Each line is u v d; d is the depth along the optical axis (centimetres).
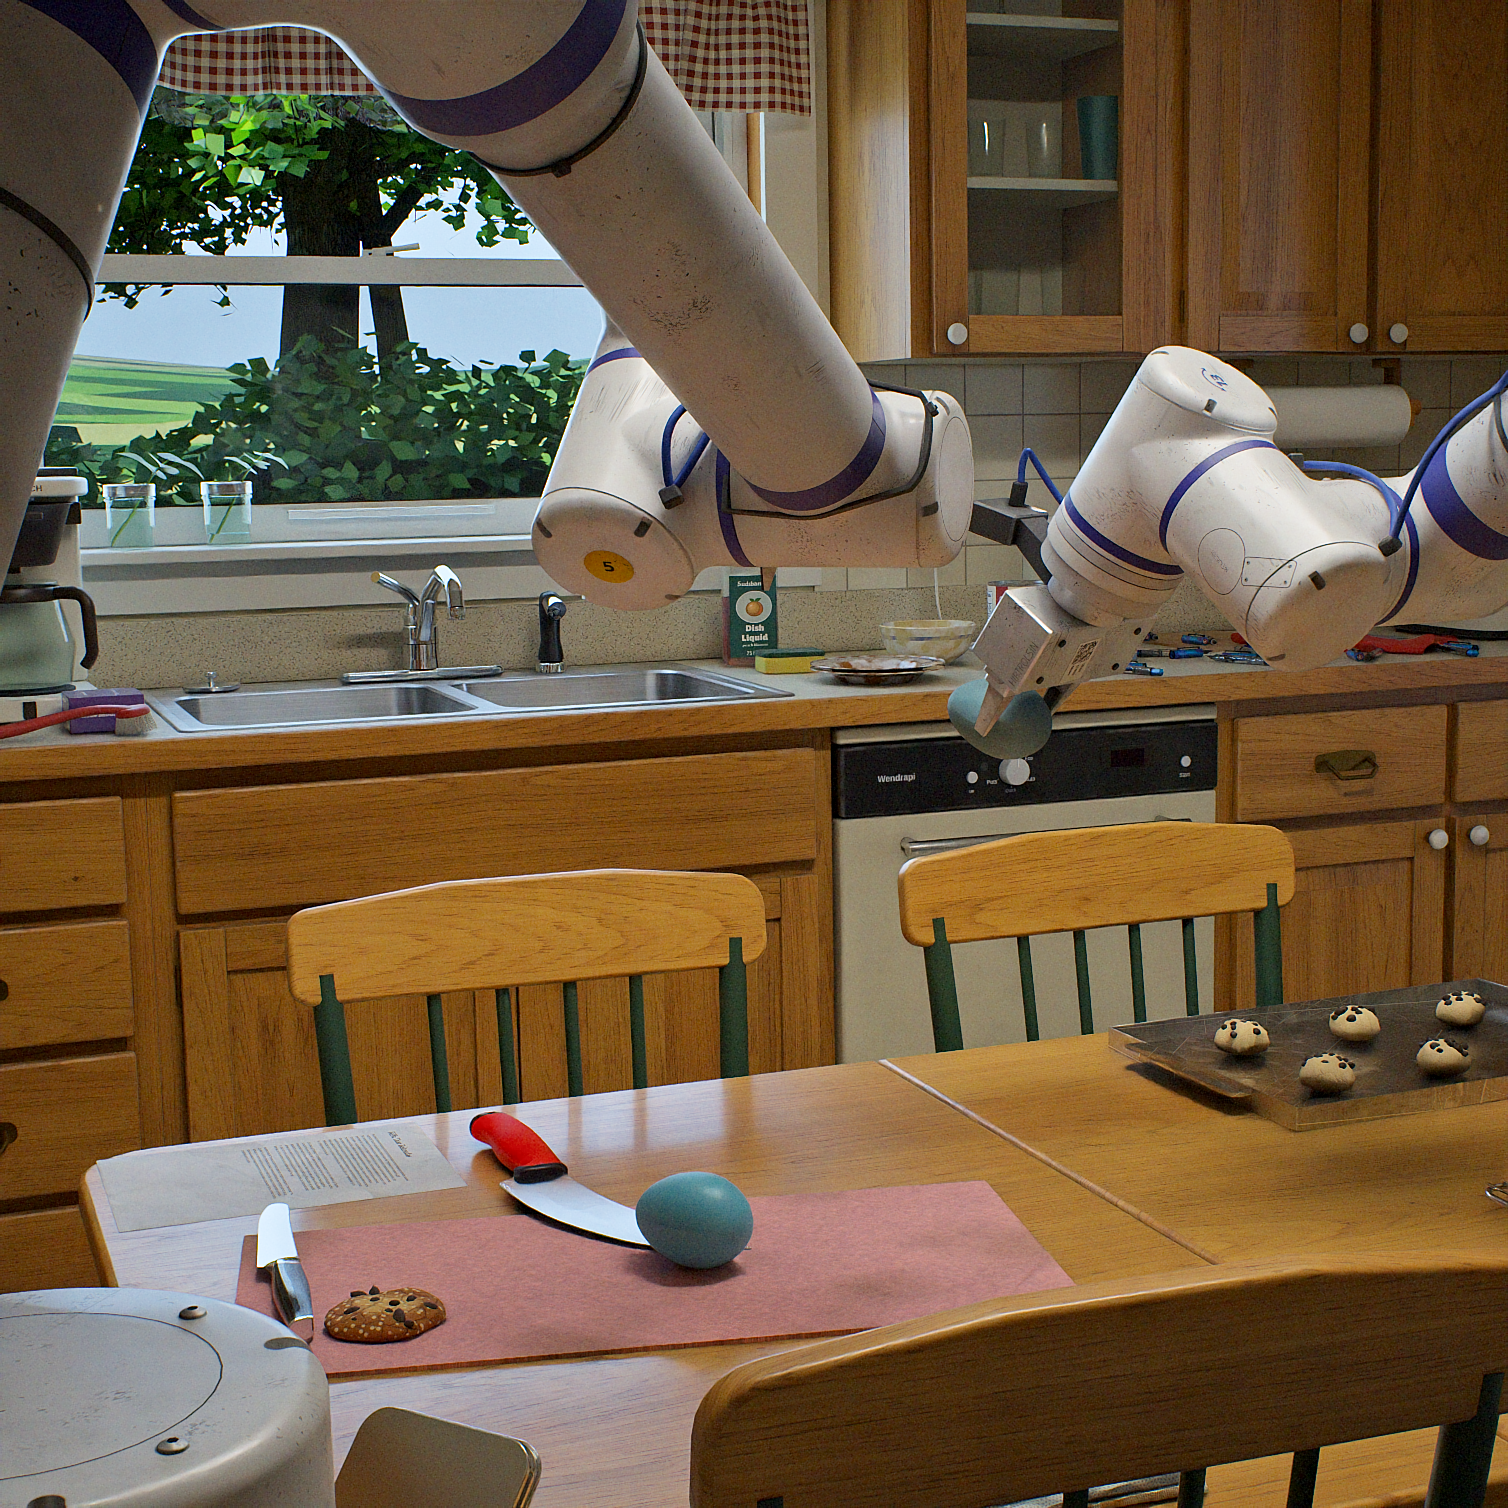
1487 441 147.0
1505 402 146.4
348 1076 184.0
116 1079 287.5
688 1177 144.1
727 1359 131.2
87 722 289.6
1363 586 146.6
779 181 366.9
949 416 129.6
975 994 329.4
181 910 288.1
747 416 116.1
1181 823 210.3
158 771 283.1
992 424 386.5
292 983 182.8
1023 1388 94.9
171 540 348.0
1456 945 358.3
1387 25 366.7
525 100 88.3
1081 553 159.5
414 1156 169.5
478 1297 140.5
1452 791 356.0
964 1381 93.9
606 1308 138.4
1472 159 375.5
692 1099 182.9
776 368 113.4
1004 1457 95.6
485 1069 304.5
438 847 298.8
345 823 294.1
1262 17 358.7
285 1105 295.6
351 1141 173.4
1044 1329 94.4
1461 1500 104.7
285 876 292.2
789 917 317.5
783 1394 91.2
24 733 282.3
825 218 372.3
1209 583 150.6
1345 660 351.3
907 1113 178.1
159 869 288.3
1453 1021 198.7
